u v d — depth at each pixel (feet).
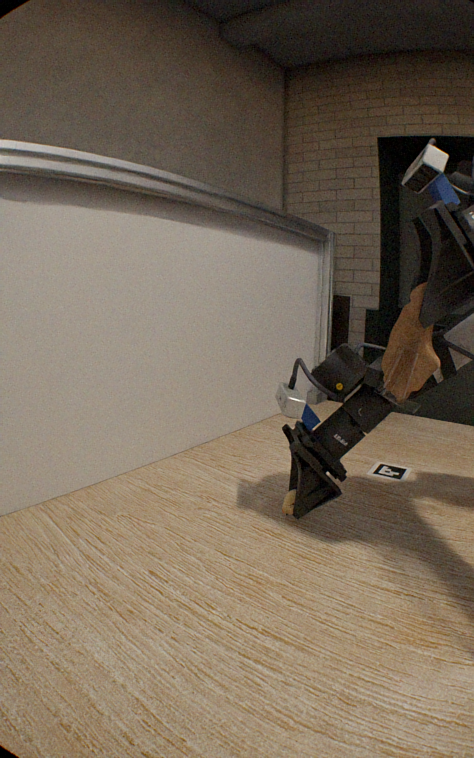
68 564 1.386
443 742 0.569
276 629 1.142
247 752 0.635
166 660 0.968
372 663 0.950
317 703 0.809
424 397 7.583
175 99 4.578
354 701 0.801
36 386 1.772
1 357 1.588
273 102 6.471
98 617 1.117
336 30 4.789
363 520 1.869
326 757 0.604
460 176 1.283
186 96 4.723
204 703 0.808
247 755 0.624
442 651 0.943
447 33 3.985
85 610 1.139
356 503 2.050
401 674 0.881
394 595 1.282
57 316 1.816
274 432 3.219
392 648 1.005
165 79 4.317
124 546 1.579
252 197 6.450
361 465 2.569
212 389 2.912
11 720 0.569
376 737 0.650
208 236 2.626
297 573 1.462
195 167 5.226
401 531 1.743
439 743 0.570
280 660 0.995
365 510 1.970
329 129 6.389
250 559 1.557
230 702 0.818
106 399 2.153
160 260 2.319
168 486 2.200
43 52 2.731
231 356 3.040
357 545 1.651
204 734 0.692
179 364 2.599
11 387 1.653
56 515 1.748
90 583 1.295
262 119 6.291
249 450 2.814
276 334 3.521
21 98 2.806
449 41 4.222
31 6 2.221
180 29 4.174
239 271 2.965
